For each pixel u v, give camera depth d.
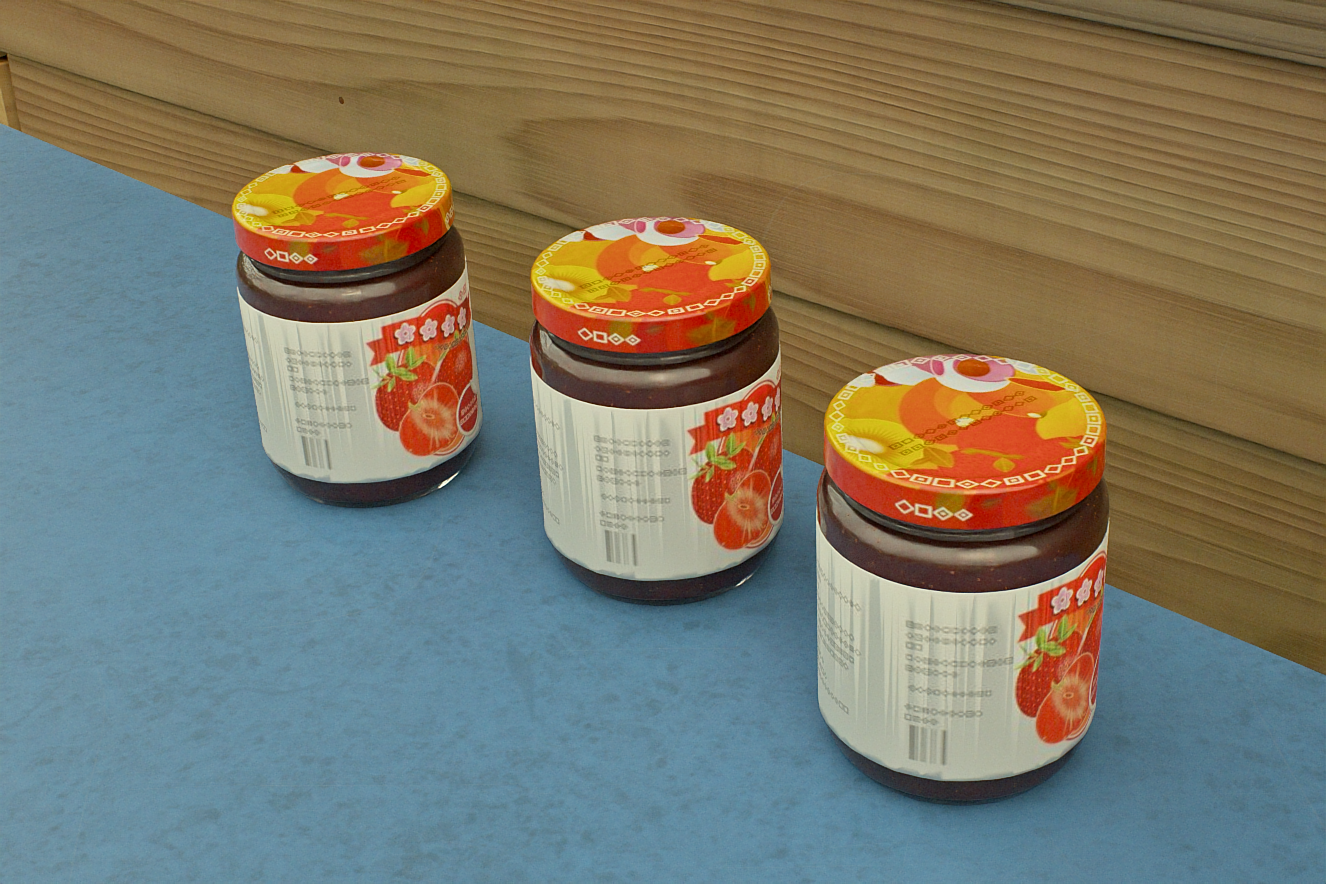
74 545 0.695
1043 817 0.553
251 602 0.661
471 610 0.651
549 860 0.548
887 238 0.940
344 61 1.141
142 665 0.633
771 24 0.935
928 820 0.555
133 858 0.556
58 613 0.660
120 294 0.864
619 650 0.629
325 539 0.691
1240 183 0.812
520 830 0.559
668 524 0.624
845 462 0.521
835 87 0.925
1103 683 0.603
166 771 0.588
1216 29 0.787
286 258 0.657
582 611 0.647
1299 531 0.864
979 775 0.545
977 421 0.533
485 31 1.059
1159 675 0.605
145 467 0.738
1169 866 0.534
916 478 0.509
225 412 0.770
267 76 1.191
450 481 0.719
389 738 0.597
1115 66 0.828
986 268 0.910
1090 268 0.875
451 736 0.596
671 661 0.623
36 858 0.558
